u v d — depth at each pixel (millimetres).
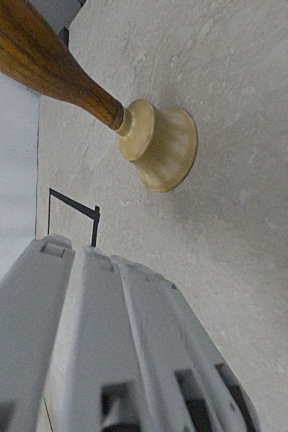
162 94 152
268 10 95
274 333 98
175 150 122
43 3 850
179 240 144
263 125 98
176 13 139
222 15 113
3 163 441
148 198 169
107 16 212
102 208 236
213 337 124
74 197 308
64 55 59
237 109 108
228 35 111
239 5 105
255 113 101
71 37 296
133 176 185
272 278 97
